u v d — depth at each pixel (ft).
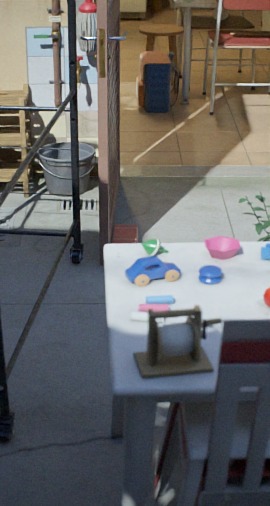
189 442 6.473
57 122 14.738
